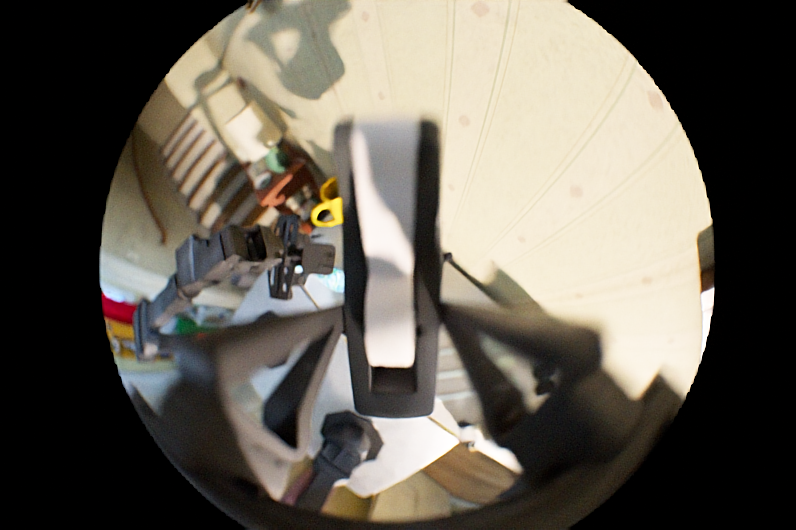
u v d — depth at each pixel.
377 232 0.064
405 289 0.070
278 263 0.211
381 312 0.065
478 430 0.306
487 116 0.113
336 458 0.244
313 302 0.500
